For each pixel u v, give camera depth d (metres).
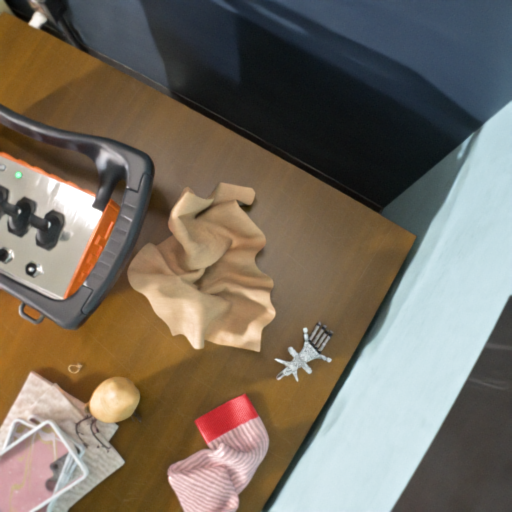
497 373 0.352
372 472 0.476
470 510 0.287
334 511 0.508
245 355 0.779
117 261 0.663
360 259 0.793
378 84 0.872
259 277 0.763
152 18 1.092
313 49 0.879
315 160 1.396
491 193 0.590
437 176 0.956
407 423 0.465
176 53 1.210
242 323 0.754
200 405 0.773
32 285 0.688
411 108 0.885
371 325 0.827
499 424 0.312
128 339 0.781
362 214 0.799
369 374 0.680
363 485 0.478
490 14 0.578
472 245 0.561
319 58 0.897
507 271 0.434
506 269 0.438
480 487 0.292
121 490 0.760
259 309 0.758
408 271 0.785
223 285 0.753
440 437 0.380
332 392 0.826
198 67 1.222
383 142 1.071
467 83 0.730
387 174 1.217
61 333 0.781
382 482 0.440
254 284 0.764
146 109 0.812
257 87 1.154
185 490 0.746
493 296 0.436
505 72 0.659
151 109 0.812
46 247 0.685
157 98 0.814
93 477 0.742
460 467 0.327
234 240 0.791
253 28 0.918
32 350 0.778
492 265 0.475
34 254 0.691
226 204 0.750
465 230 0.615
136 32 1.211
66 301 0.657
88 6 1.203
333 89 0.976
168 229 0.796
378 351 0.701
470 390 0.377
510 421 0.302
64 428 0.748
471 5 0.583
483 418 0.336
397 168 1.153
